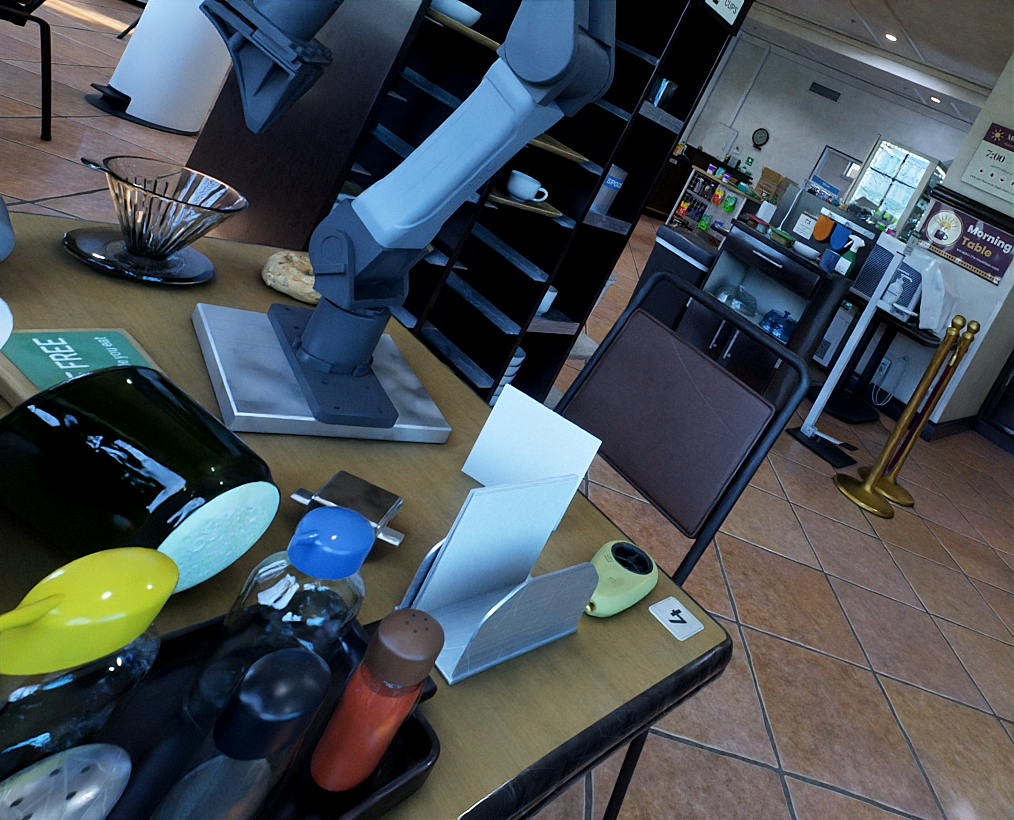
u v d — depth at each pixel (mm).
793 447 3695
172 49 3399
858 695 2006
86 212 2421
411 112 1859
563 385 2978
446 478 671
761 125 12495
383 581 520
